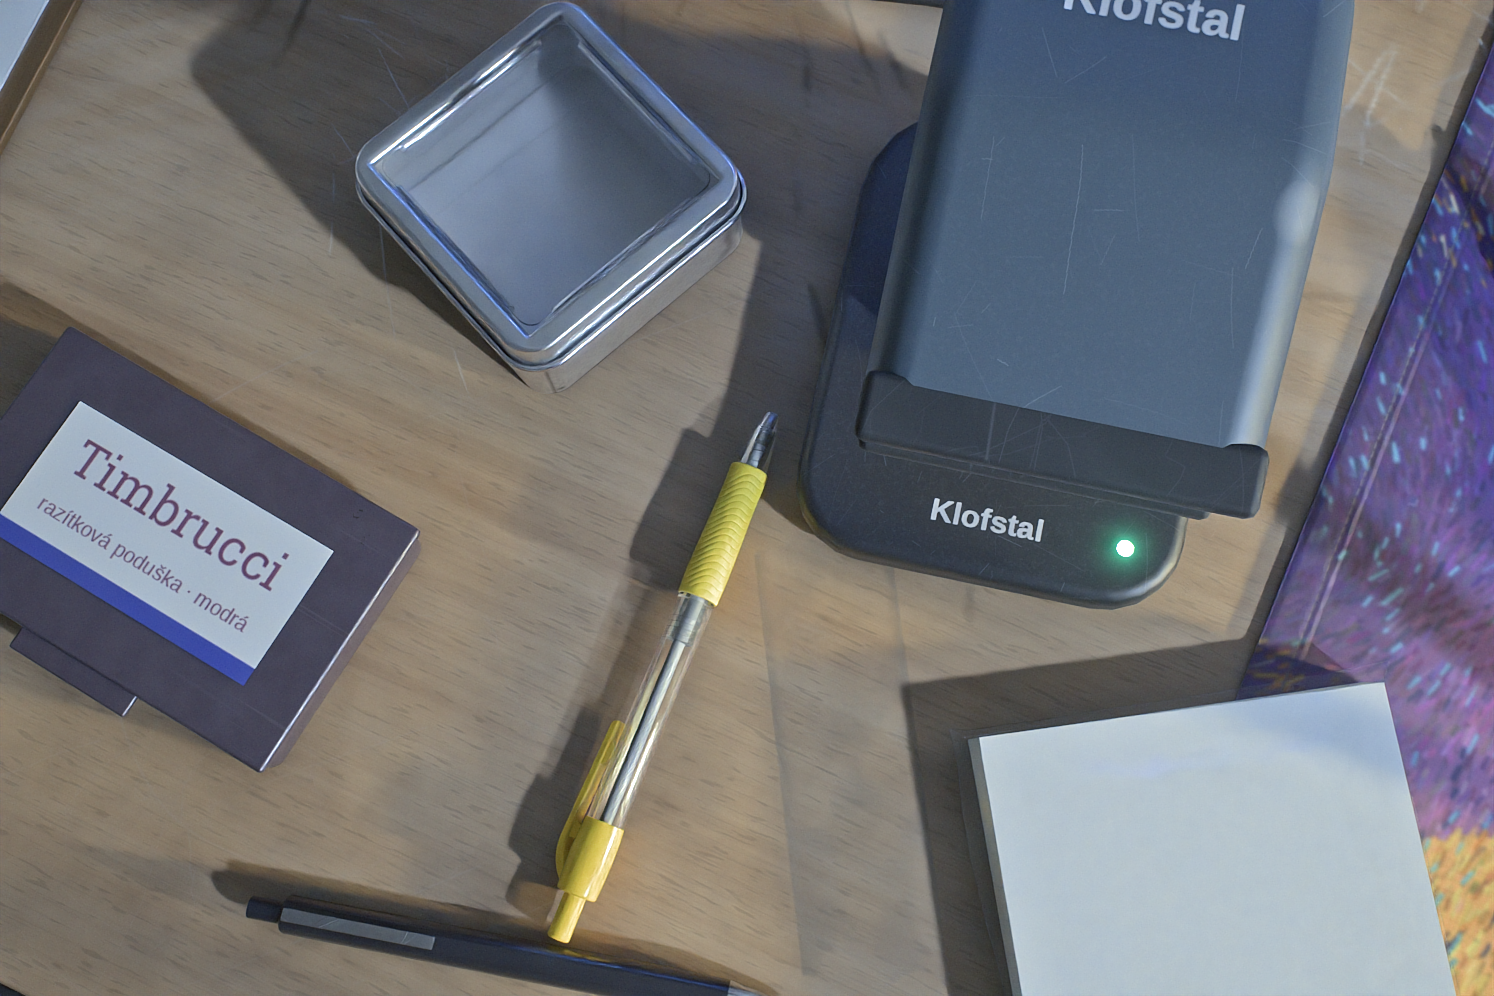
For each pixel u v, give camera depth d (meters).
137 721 0.438
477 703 0.438
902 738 0.433
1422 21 0.482
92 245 0.473
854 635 0.440
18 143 0.481
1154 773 0.417
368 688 0.439
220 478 0.438
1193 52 0.269
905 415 0.274
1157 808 0.415
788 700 0.436
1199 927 0.407
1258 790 0.415
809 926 0.422
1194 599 0.441
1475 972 0.414
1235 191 0.265
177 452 0.440
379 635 0.443
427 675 0.440
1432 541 0.441
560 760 0.434
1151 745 0.418
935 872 0.425
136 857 0.430
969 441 0.274
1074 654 0.438
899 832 0.427
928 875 0.424
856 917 0.422
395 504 0.452
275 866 0.428
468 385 0.460
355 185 0.475
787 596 0.443
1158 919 0.408
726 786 0.431
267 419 0.459
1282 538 0.444
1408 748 0.428
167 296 0.468
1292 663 0.434
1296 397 0.454
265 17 0.489
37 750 0.437
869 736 0.434
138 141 0.480
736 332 0.462
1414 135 0.473
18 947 0.425
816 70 0.482
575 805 0.426
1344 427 0.450
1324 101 0.268
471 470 0.454
